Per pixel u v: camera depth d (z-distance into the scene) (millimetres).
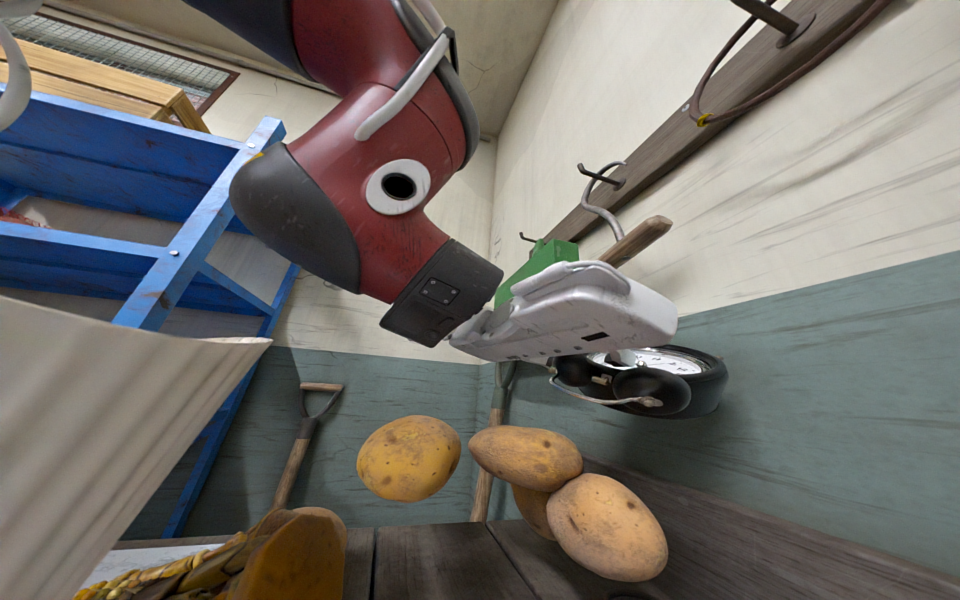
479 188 1294
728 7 319
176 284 426
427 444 161
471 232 1168
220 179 504
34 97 472
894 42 190
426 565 248
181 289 438
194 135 530
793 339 207
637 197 394
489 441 211
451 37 144
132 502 93
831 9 211
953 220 155
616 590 226
